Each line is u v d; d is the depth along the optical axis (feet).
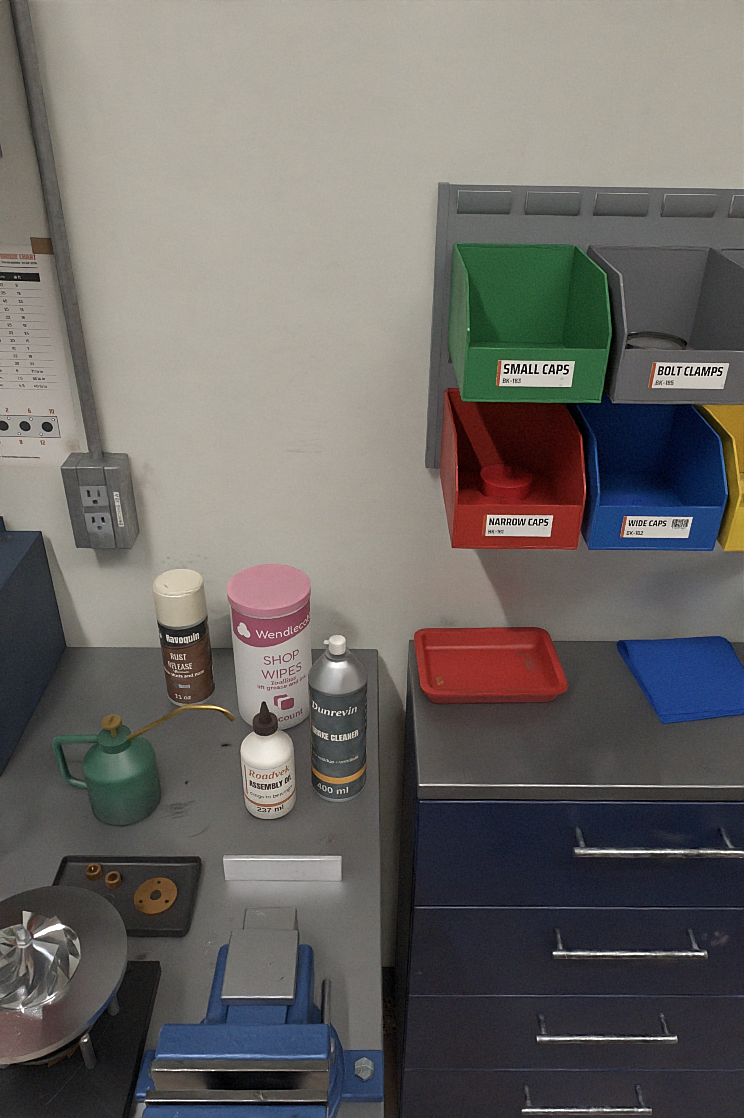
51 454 3.612
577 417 3.237
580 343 3.008
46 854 3.046
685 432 3.325
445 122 2.972
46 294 3.264
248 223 3.141
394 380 3.458
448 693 3.594
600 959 3.870
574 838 3.447
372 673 3.960
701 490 3.160
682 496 3.350
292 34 2.833
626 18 2.816
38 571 3.732
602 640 4.153
